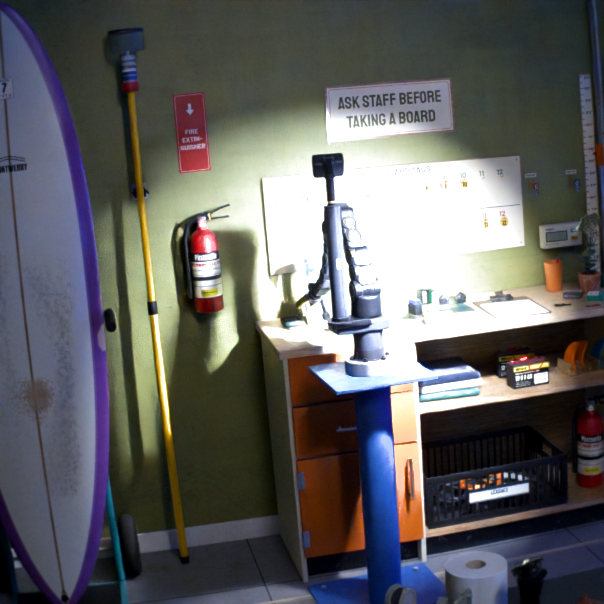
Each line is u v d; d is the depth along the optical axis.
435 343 4.470
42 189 3.709
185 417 4.341
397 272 4.412
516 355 4.291
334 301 3.509
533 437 4.524
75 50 3.988
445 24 4.264
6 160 3.672
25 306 3.727
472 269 4.477
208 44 4.090
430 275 4.444
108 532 4.362
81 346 3.787
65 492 3.799
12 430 3.749
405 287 4.431
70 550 3.813
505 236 4.465
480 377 4.109
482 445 4.546
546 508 4.213
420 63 4.273
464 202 4.402
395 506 3.712
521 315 4.036
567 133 4.456
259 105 4.174
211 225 4.222
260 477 4.453
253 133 4.190
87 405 3.807
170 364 4.289
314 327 4.136
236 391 4.365
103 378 3.831
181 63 4.082
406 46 4.249
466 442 4.527
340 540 4.012
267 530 4.488
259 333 4.245
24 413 3.752
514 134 4.408
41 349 3.749
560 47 4.381
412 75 4.276
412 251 4.394
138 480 4.348
